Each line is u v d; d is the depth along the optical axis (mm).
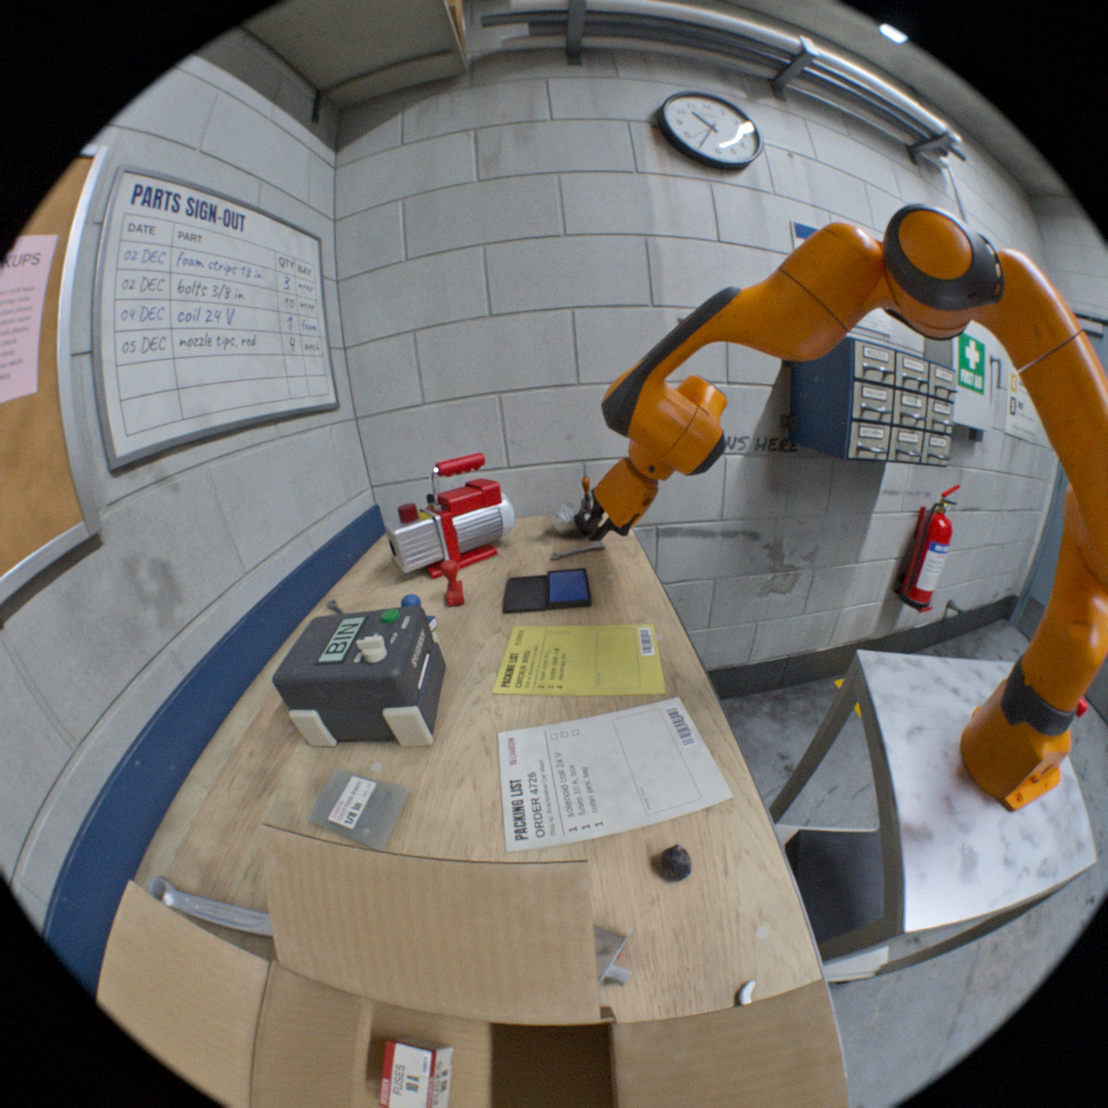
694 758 328
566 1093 69
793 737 1192
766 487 1007
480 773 338
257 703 419
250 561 509
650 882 226
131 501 266
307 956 92
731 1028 57
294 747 356
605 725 381
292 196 418
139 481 276
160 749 253
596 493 697
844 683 505
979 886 114
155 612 303
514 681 454
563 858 254
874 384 619
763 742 1205
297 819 271
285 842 124
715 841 248
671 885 221
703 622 1231
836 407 693
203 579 399
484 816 294
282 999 70
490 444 941
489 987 94
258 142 229
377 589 711
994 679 330
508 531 809
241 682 434
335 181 536
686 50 278
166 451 319
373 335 784
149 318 221
